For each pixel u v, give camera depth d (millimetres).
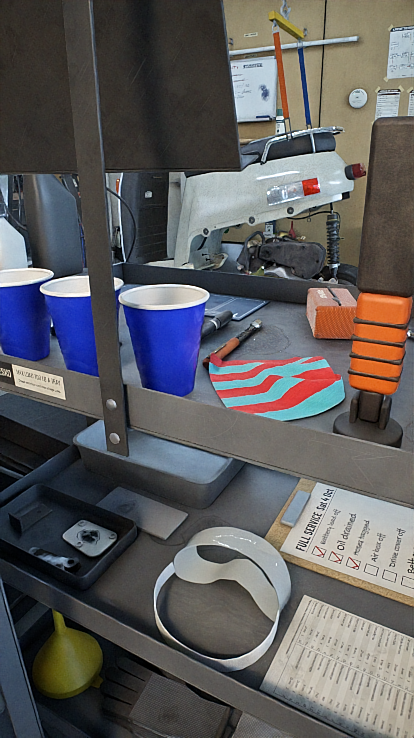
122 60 401
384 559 689
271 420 353
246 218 2338
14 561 695
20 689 511
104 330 391
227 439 379
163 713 769
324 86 3281
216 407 374
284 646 565
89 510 782
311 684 521
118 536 741
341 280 2376
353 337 361
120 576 670
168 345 443
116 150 461
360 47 3095
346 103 3253
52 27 410
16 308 531
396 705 497
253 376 515
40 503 815
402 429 416
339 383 460
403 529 747
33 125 488
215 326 652
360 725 479
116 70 409
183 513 783
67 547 719
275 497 832
